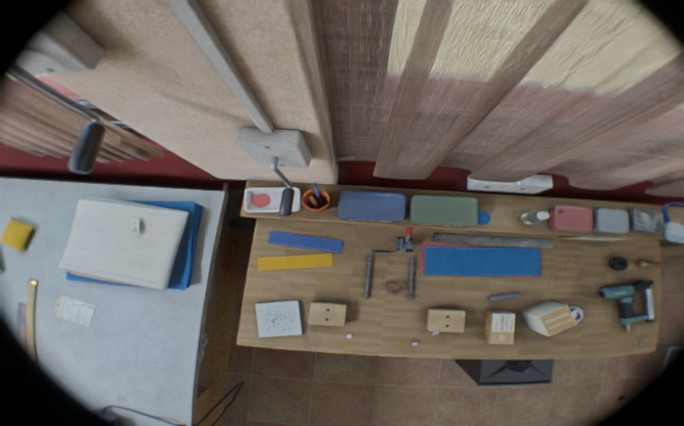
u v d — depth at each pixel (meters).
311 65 0.309
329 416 1.469
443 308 0.848
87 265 0.770
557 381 1.505
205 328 1.414
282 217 0.783
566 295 0.858
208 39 0.240
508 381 1.209
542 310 0.786
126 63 0.292
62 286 0.804
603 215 0.754
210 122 0.444
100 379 0.736
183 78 0.322
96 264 0.771
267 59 0.283
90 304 0.791
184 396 0.732
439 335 0.833
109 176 1.092
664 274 1.650
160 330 0.778
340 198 0.749
